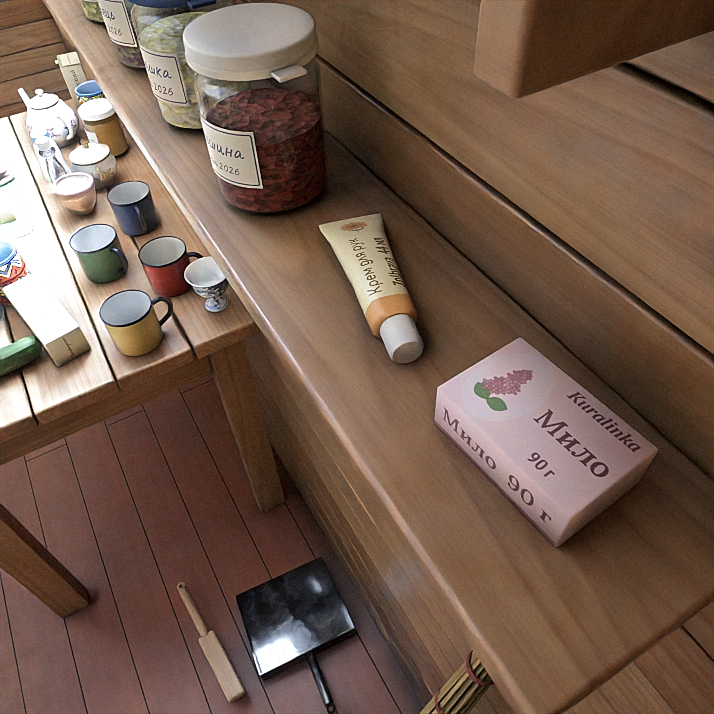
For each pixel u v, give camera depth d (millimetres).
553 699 247
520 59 174
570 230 328
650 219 279
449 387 313
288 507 1664
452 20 343
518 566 283
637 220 286
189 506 1678
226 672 1339
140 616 1489
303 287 415
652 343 309
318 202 478
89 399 1021
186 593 1450
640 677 455
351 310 398
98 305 1145
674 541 288
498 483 305
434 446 328
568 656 257
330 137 542
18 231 1306
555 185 324
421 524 299
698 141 243
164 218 1316
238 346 1184
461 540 292
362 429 337
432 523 299
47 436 1108
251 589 1520
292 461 1570
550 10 167
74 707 1365
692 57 232
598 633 263
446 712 770
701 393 294
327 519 1451
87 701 1371
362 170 505
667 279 284
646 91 255
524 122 325
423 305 398
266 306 404
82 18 753
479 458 310
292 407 1261
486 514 301
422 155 428
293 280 420
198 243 1255
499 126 344
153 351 1062
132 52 630
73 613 1501
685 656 394
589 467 279
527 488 283
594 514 290
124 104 600
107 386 1023
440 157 410
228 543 1603
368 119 476
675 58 238
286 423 1410
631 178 279
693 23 199
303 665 1401
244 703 1355
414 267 423
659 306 295
